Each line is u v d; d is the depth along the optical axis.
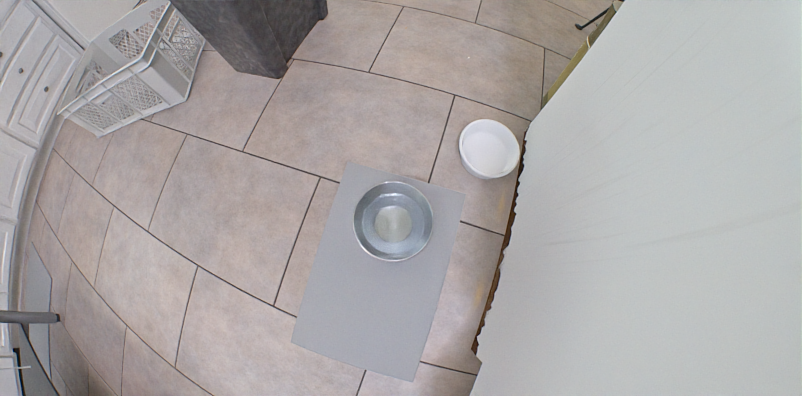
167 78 0.623
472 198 0.639
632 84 0.239
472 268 0.599
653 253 0.169
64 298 0.546
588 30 0.806
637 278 0.180
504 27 0.787
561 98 0.468
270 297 0.585
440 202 0.635
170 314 0.565
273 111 0.707
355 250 0.609
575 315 0.255
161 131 0.708
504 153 0.658
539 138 0.552
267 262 0.605
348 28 0.784
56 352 0.472
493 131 0.659
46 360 0.439
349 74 0.733
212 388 0.517
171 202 0.645
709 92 0.119
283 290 0.589
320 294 0.585
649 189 0.193
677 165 0.159
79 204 0.649
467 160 0.607
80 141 0.728
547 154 0.486
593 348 0.202
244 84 0.737
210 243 0.616
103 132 0.701
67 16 0.453
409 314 0.573
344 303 0.580
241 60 0.664
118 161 0.688
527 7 0.823
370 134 0.683
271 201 0.643
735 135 0.093
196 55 0.763
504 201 0.637
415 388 0.532
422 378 0.538
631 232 0.207
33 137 0.558
